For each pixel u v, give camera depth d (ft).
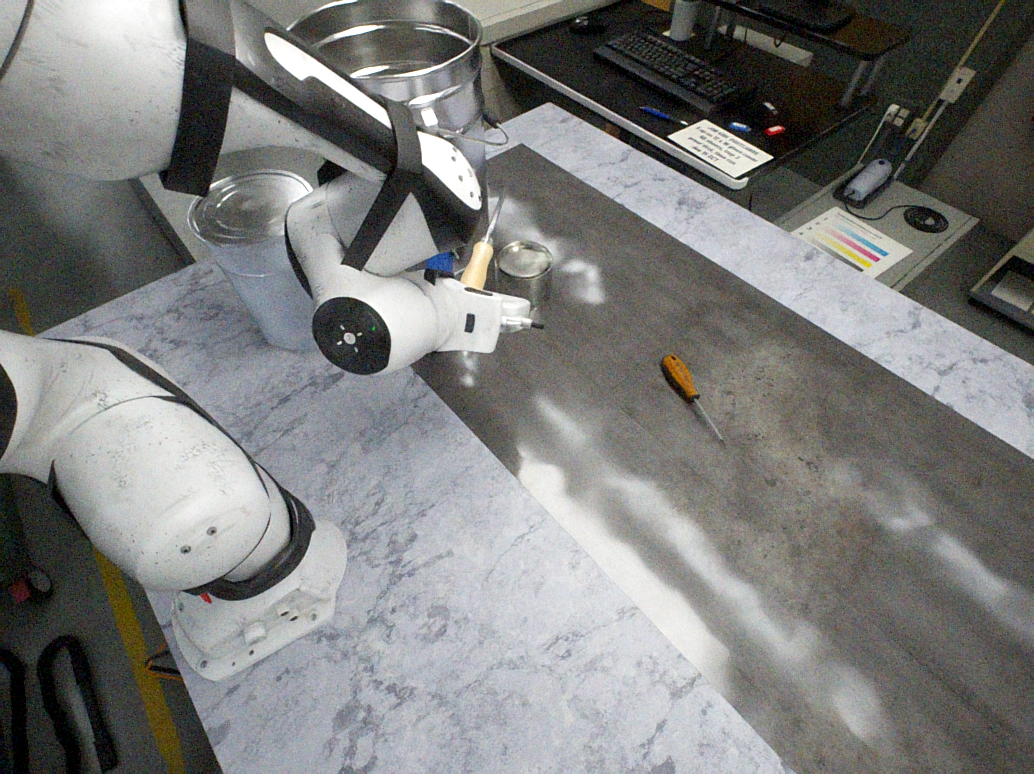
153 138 0.849
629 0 5.699
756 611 2.104
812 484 2.426
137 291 3.188
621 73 4.697
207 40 0.800
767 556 2.233
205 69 0.814
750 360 2.856
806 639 2.044
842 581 2.171
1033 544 2.259
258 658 1.994
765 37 5.366
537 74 4.720
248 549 1.217
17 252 7.933
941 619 2.084
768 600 2.129
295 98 0.923
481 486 2.429
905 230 4.312
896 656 2.008
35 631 4.831
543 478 2.449
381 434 2.593
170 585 1.114
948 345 2.916
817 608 2.110
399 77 2.198
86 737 4.354
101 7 0.735
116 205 8.609
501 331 1.945
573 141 4.161
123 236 8.145
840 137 8.213
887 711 1.903
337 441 2.571
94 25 0.728
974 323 7.021
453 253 1.814
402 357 1.425
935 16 6.597
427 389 2.752
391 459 2.512
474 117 2.624
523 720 1.893
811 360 2.854
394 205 1.244
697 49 4.980
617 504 2.372
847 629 2.064
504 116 5.760
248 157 8.085
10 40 0.666
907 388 2.743
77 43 0.718
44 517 5.475
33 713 4.455
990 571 2.193
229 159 8.054
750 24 8.374
